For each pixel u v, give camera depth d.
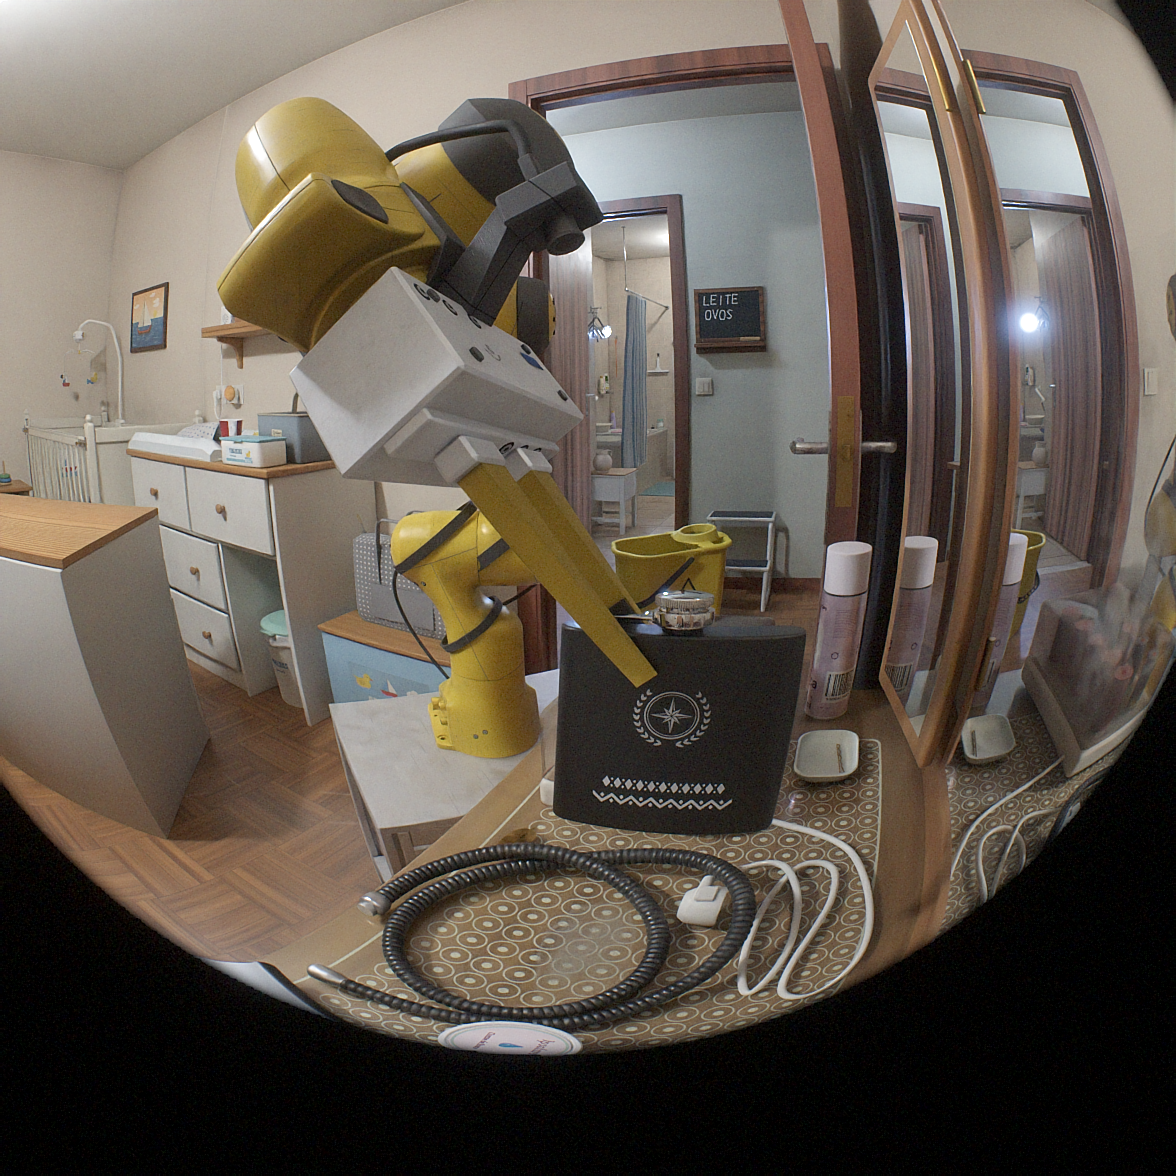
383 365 0.209
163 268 2.727
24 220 2.339
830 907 0.234
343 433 0.210
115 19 1.456
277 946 0.569
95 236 2.901
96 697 0.830
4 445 2.264
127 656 1.053
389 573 1.734
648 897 0.288
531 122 0.353
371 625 1.745
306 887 0.844
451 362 0.199
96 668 0.876
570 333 4.177
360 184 0.272
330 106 0.320
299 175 0.278
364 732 0.851
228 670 1.863
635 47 1.716
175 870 0.712
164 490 1.908
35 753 0.737
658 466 6.827
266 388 2.344
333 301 0.250
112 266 3.036
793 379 2.974
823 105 0.709
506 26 1.898
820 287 2.908
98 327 2.981
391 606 1.721
